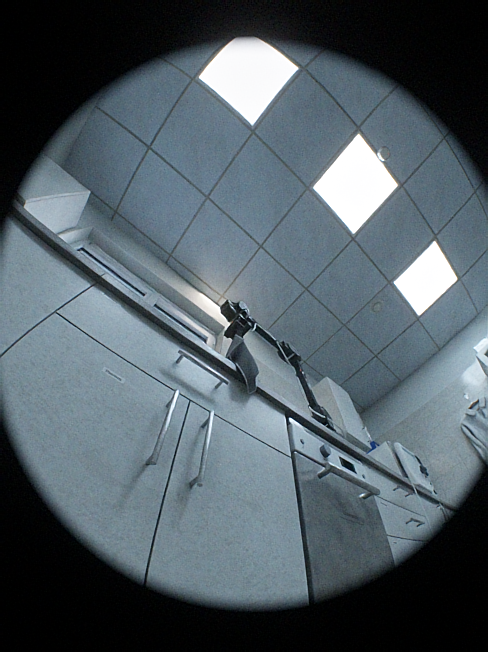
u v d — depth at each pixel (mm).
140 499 340
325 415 1066
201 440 502
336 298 2441
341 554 514
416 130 1715
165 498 368
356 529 618
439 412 2362
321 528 539
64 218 1403
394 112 1663
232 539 391
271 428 699
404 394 2847
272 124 1745
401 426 2643
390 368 2877
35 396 325
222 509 422
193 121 1727
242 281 2351
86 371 420
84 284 557
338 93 1625
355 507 691
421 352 2772
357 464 888
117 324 554
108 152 1800
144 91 1596
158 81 1566
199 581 304
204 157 1854
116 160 1835
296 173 1916
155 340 611
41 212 1144
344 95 1630
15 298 394
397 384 3004
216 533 381
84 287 551
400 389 2932
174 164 1872
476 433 1868
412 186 1936
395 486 1016
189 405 546
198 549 342
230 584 327
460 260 2237
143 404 463
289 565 419
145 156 1841
